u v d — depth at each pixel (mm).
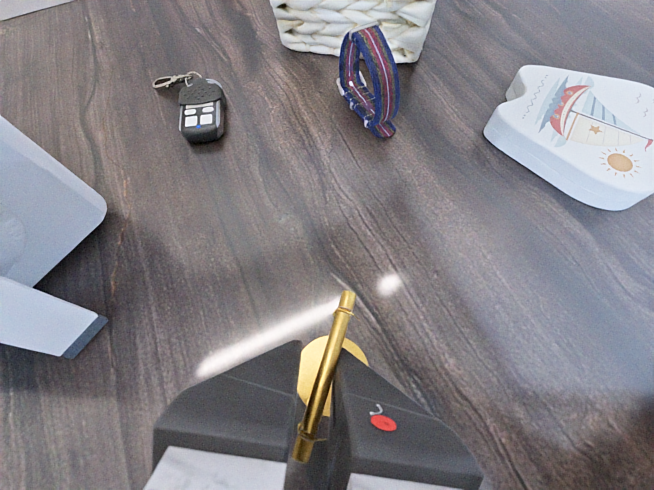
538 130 224
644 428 168
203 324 201
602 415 171
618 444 165
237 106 281
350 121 268
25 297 163
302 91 285
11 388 189
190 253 222
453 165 244
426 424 72
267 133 266
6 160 147
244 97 285
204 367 190
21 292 160
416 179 240
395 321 196
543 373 181
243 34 324
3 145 143
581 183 215
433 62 294
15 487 168
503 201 229
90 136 273
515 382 179
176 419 58
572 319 193
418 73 289
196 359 192
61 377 191
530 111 232
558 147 217
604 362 182
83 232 218
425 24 256
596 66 283
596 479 159
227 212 235
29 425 181
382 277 209
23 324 166
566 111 230
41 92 300
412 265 211
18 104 294
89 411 182
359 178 243
